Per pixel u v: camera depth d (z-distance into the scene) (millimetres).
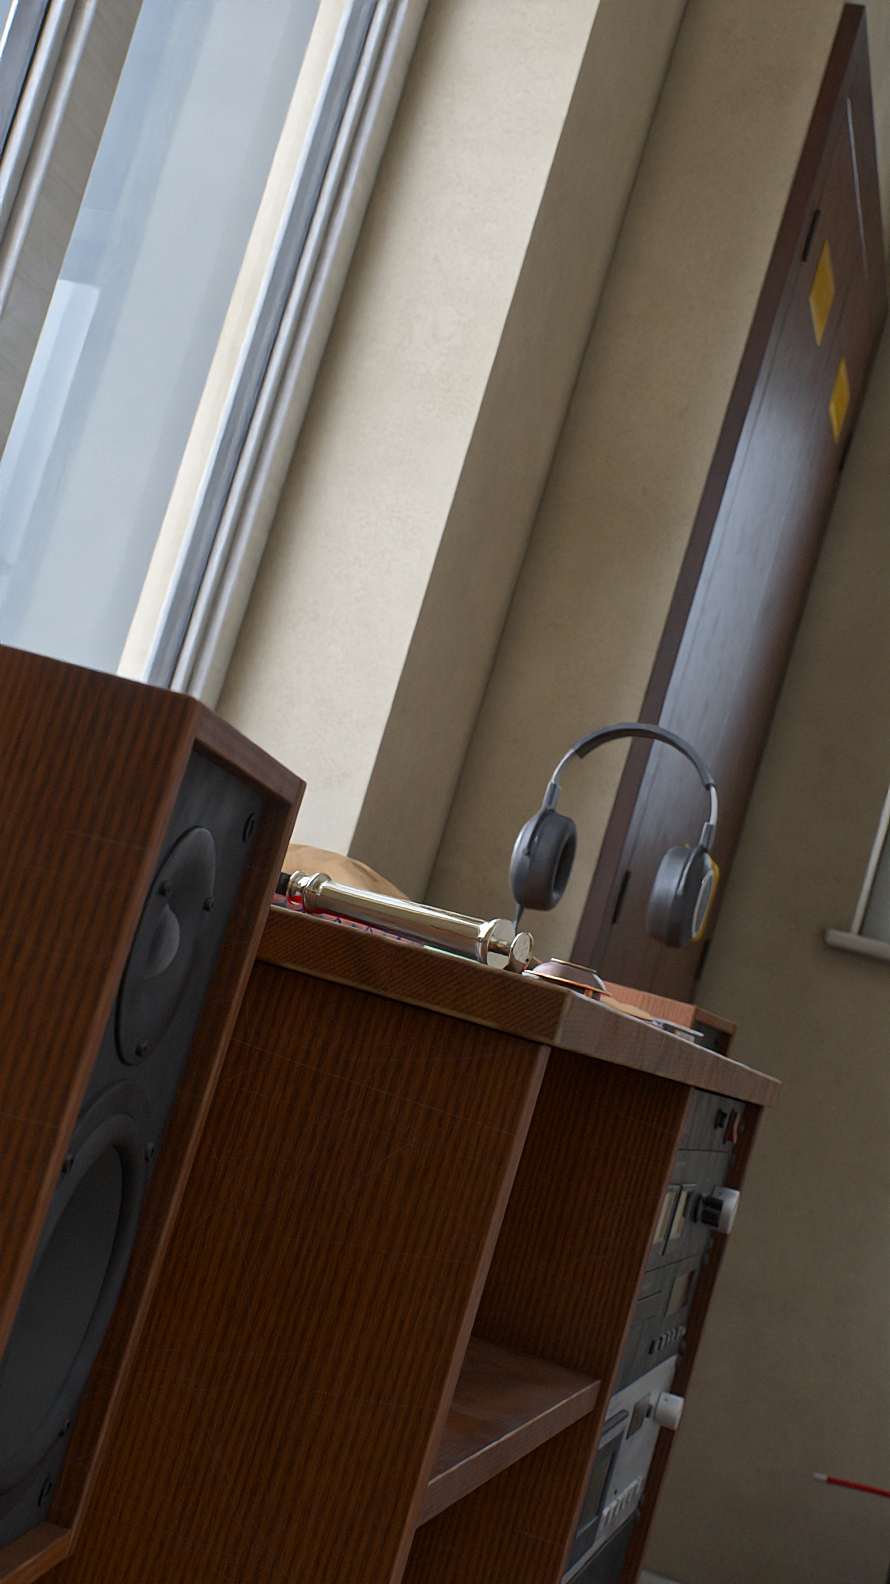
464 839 2458
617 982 2592
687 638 2460
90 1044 651
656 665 2437
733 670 2836
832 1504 3113
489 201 2226
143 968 722
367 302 2239
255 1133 912
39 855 660
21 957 656
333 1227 897
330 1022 912
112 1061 724
